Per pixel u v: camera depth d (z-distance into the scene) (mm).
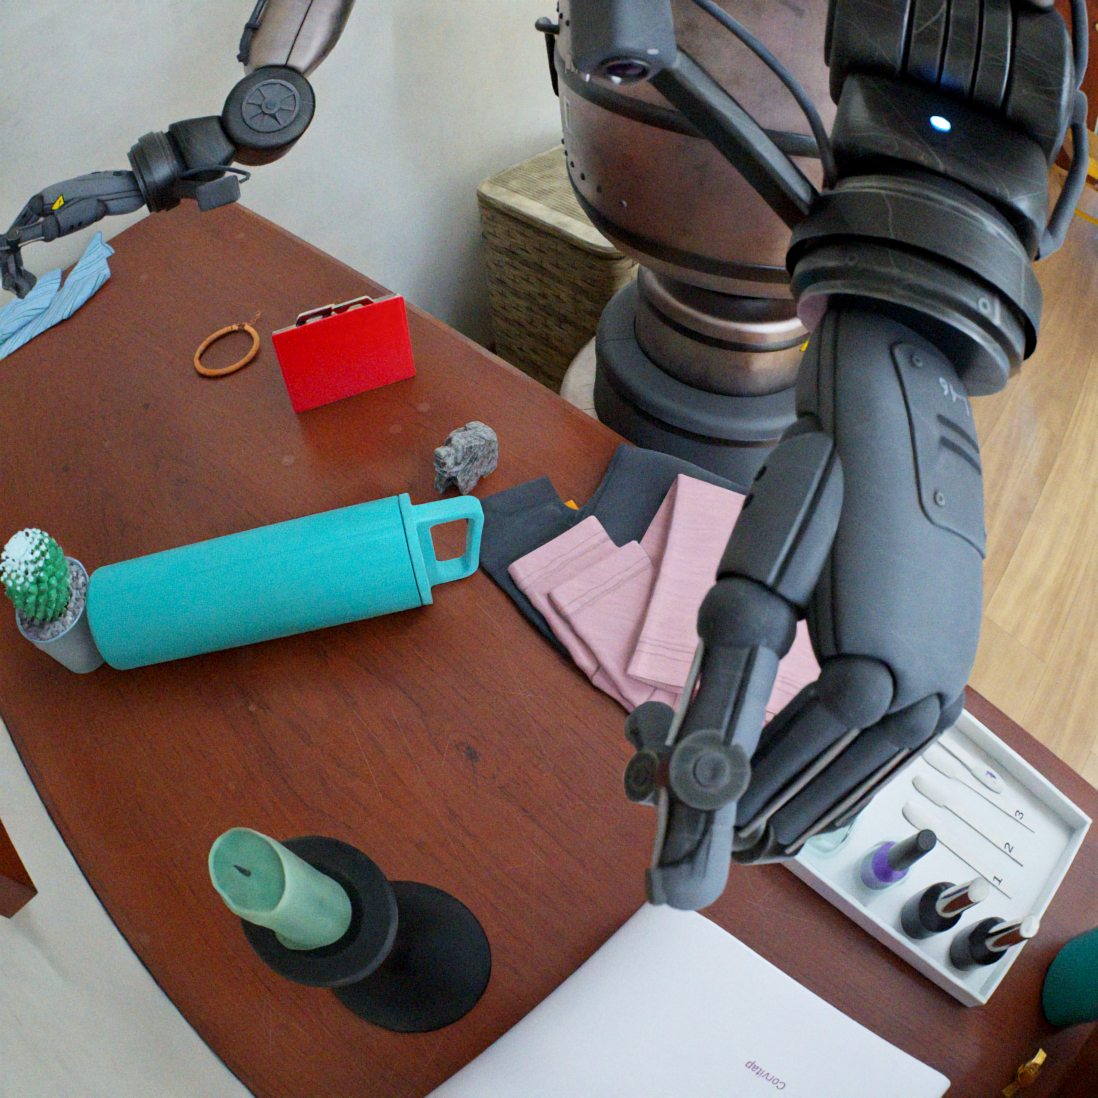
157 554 462
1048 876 375
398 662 491
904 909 373
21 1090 126
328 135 1057
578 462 588
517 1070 273
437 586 525
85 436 619
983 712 457
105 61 685
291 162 1040
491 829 427
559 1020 292
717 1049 270
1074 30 127
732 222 592
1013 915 363
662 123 537
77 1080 173
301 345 572
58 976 245
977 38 133
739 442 841
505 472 583
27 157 685
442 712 471
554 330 1323
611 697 477
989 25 130
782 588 133
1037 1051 296
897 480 133
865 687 123
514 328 1412
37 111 652
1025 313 145
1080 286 2115
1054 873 371
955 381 152
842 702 125
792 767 132
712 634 136
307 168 1070
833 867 400
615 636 477
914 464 135
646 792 158
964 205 134
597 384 958
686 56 143
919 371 144
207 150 437
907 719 130
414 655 494
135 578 443
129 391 652
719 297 795
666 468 559
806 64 458
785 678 460
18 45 554
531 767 450
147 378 661
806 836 145
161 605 439
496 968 376
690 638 466
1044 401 1735
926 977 352
